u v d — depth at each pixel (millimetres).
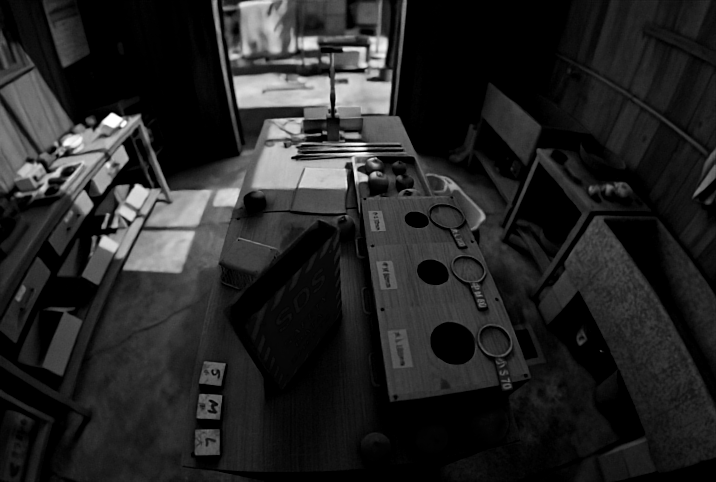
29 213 1035
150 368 1386
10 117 1057
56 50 1305
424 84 2517
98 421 1136
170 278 1805
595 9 1405
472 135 2673
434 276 897
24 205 1040
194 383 656
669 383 778
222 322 780
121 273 1801
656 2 954
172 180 2551
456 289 712
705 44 774
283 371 629
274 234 1015
